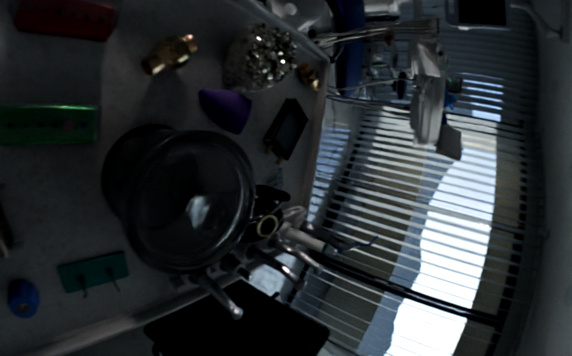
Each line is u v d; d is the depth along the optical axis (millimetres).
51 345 103
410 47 2314
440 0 1174
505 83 2010
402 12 2761
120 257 171
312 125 412
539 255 1284
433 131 770
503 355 1102
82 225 143
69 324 128
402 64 2926
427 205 2152
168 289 228
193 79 205
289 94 338
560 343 550
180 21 173
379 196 2586
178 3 164
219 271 247
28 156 99
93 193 149
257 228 214
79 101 124
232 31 224
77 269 135
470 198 1969
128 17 133
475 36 2129
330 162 2588
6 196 86
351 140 3028
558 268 941
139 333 982
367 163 4082
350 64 1363
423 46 567
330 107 2298
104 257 158
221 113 208
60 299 123
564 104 1151
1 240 71
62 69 106
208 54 210
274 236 328
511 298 1350
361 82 2531
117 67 142
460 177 2117
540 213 1497
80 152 134
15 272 90
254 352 499
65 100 115
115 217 168
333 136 2506
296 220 394
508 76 1958
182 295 240
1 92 71
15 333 79
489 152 2061
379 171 4820
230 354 495
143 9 141
